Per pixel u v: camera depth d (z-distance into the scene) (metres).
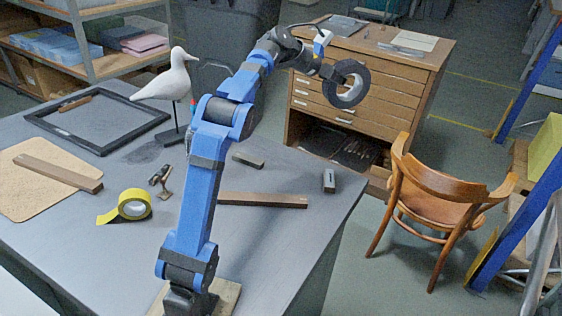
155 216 0.903
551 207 0.512
